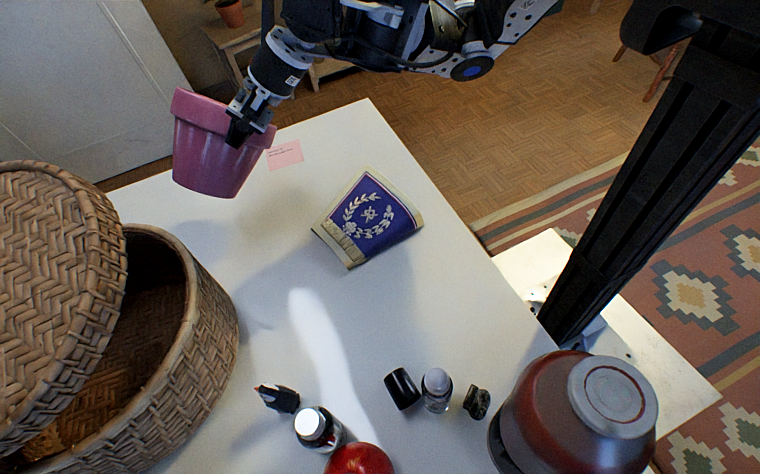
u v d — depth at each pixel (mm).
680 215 387
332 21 373
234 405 484
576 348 697
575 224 1459
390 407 458
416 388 446
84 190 339
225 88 2373
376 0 400
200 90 2327
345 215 628
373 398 467
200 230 677
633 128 1736
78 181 345
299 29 381
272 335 536
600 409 203
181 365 394
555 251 878
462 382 464
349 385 480
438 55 440
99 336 309
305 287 576
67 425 491
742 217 1385
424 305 532
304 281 583
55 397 293
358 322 530
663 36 300
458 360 481
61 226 333
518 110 1920
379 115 810
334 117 827
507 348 482
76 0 1456
